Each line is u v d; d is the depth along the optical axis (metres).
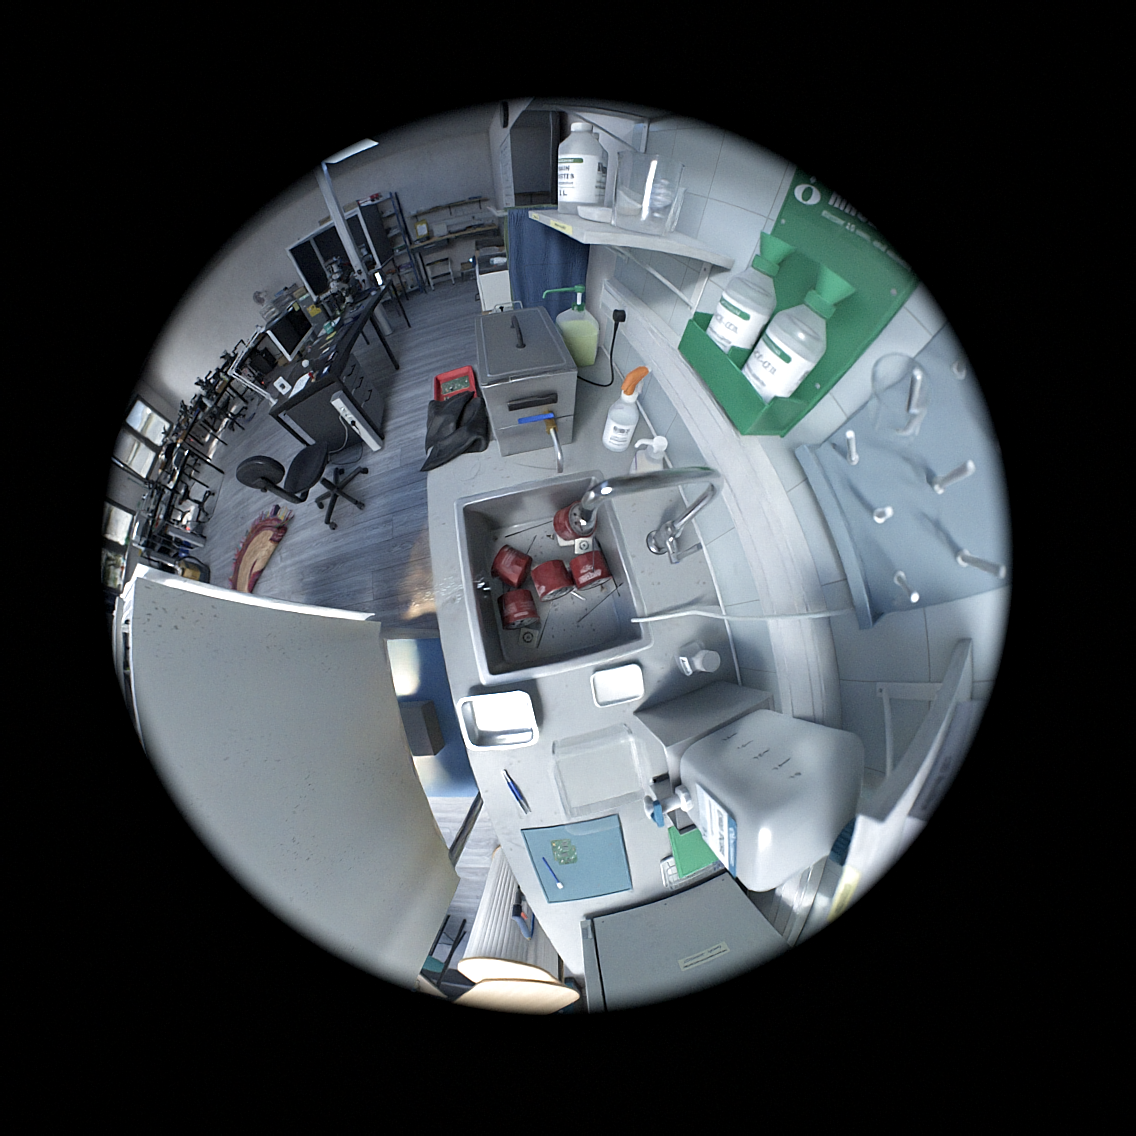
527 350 0.424
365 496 1.611
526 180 0.484
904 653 0.124
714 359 0.264
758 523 0.336
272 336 0.765
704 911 0.199
